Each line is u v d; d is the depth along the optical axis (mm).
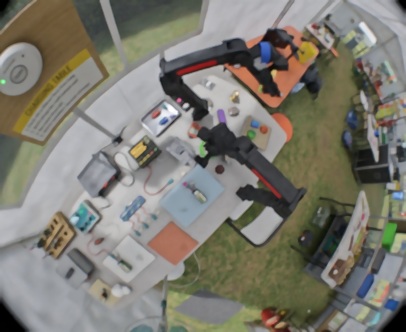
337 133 2086
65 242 506
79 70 234
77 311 306
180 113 780
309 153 1827
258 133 834
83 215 557
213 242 1412
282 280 1474
